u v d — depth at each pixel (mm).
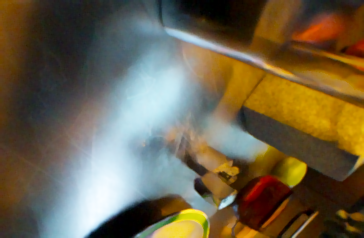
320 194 708
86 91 123
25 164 127
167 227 282
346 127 179
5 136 112
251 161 346
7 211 139
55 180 146
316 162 220
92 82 122
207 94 186
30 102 110
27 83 104
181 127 192
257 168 385
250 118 239
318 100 192
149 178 209
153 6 117
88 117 133
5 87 100
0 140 112
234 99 215
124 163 176
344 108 181
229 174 209
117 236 238
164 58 140
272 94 212
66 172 148
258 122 233
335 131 183
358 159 178
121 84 133
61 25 98
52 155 134
